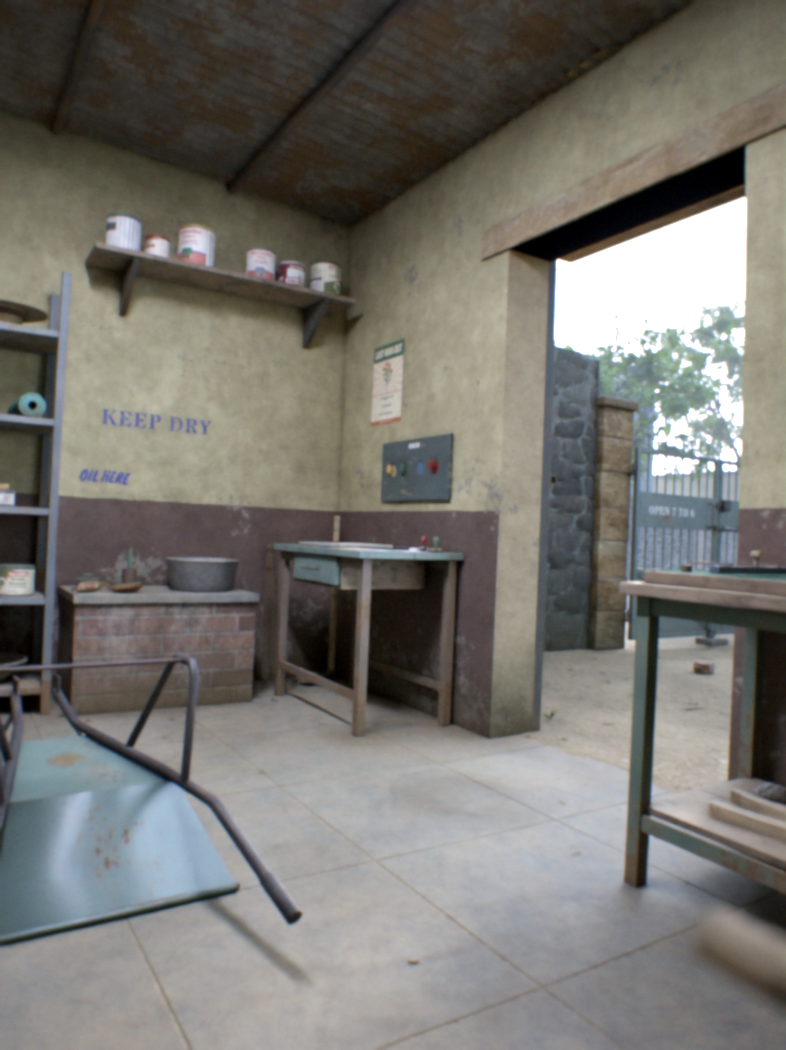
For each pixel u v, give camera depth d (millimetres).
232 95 3151
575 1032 1236
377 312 4059
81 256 3590
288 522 4182
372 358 4083
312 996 1312
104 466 3660
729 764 2165
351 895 1699
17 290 3442
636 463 5879
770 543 2091
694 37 2366
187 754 1688
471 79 2896
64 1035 1167
